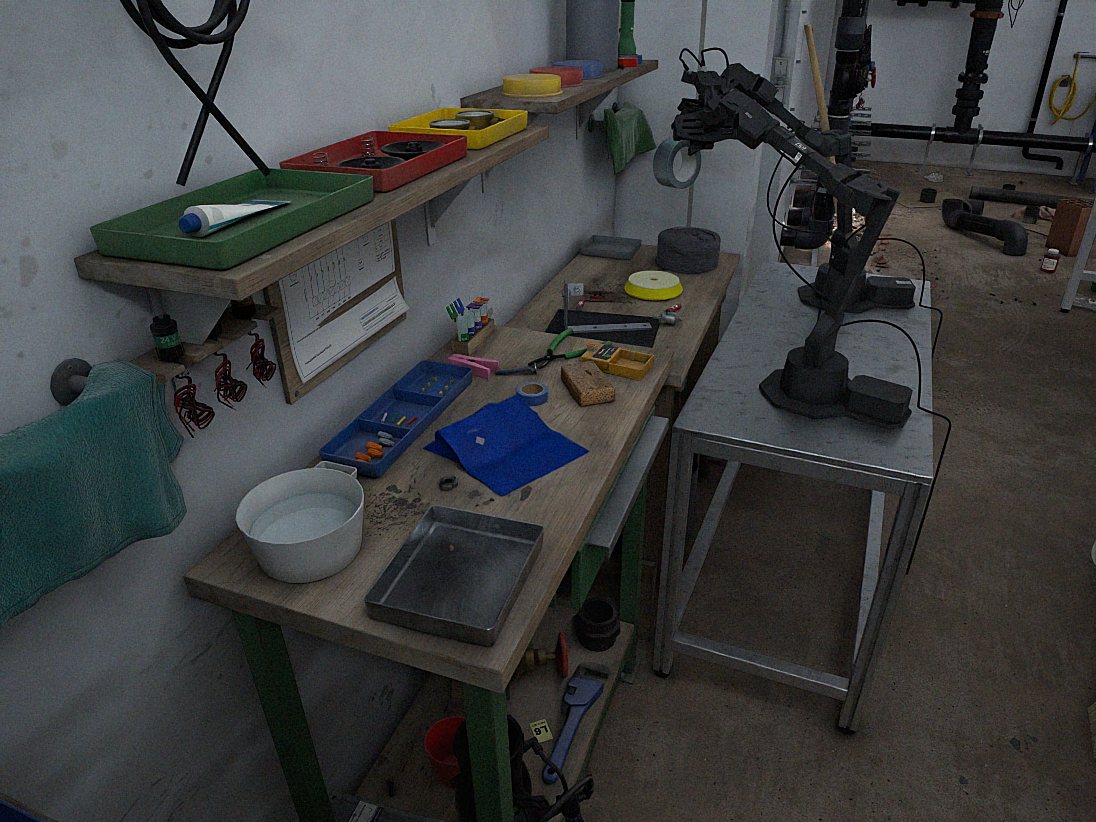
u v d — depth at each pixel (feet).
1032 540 7.511
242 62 3.047
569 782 4.713
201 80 2.868
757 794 5.242
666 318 5.834
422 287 4.764
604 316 6.018
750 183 7.921
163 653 3.180
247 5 2.609
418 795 4.647
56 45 2.306
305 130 3.482
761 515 7.944
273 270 2.432
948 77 20.729
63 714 2.742
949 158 21.675
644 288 6.307
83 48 2.393
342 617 2.913
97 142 2.503
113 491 2.445
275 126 3.293
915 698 5.907
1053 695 5.886
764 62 7.327
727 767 5.430
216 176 3.027
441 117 4.456
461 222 5.112
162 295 2.839
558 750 4.825
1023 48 19.785
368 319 4.155
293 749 3.713
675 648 5.914
